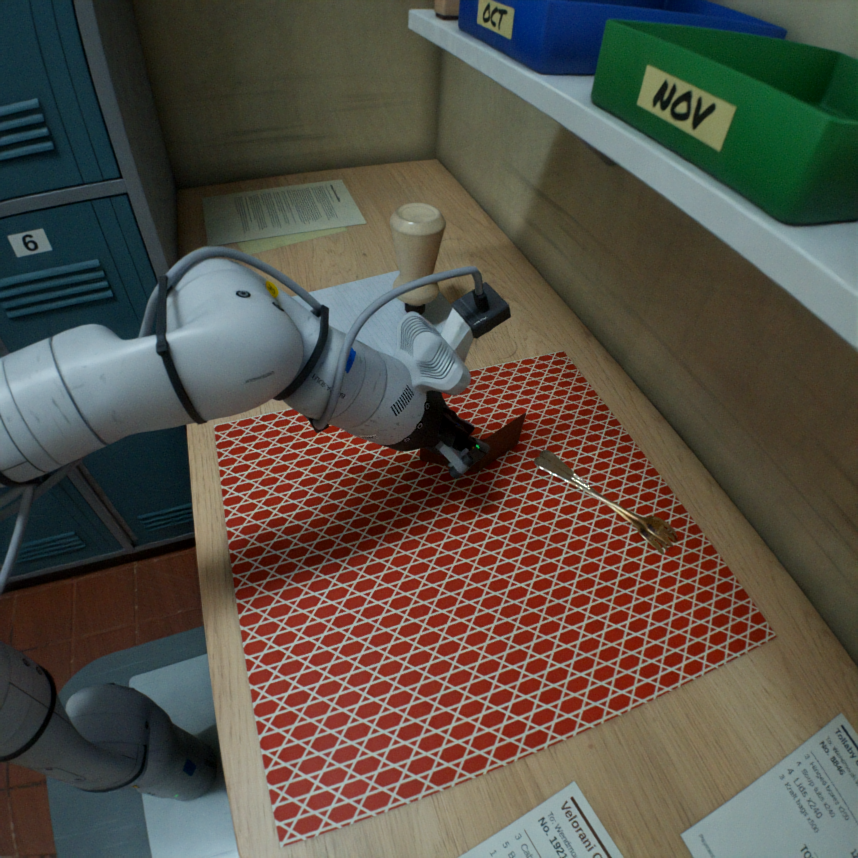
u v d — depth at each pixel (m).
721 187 0.246
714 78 0.233
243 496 0.579
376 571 0.529
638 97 0.283
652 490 0.612
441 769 0.413
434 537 0.557
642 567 0.545
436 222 0.664
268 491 0.586
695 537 0.572
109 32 0.583
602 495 0.596
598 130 0.312
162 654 0.872
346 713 0.439
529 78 0.365
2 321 0.729
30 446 0.258
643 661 0.479
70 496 1.035
